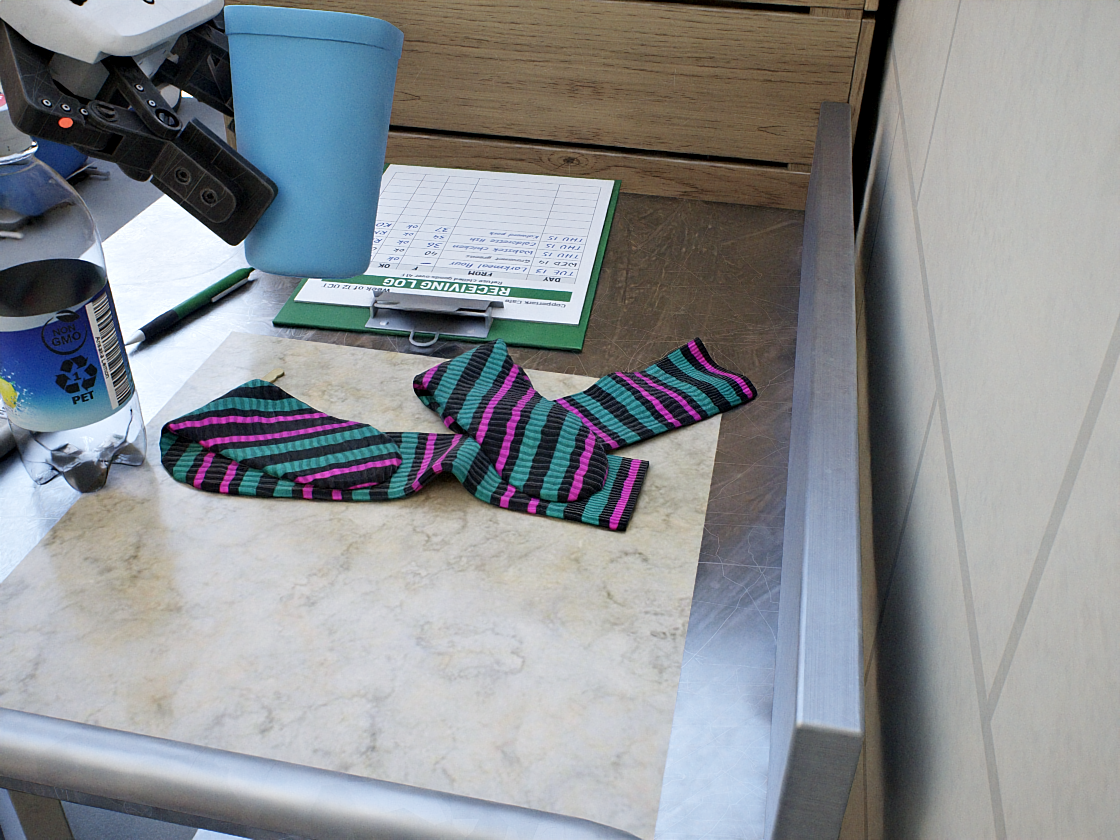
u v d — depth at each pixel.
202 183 0.416
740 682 0.542
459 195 1.014
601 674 0.543
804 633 0.430
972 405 0.435
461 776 0.491
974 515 0.406
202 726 0.511
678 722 0.520
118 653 0.547
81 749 0.425
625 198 1.029
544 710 0.523
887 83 0.980
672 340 0.815
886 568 0.602
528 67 1.051
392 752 0.501
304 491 0.648
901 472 0.595
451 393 0.709
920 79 0.744
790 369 0.784
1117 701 0.242
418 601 0.582
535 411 0.690
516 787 0.487
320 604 0.579
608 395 0.735
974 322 0.453
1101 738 0.248
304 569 0.600
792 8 1.097
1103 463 0.272
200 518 0.634
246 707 0.521
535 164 1.102
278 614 0.572
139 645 0.552
